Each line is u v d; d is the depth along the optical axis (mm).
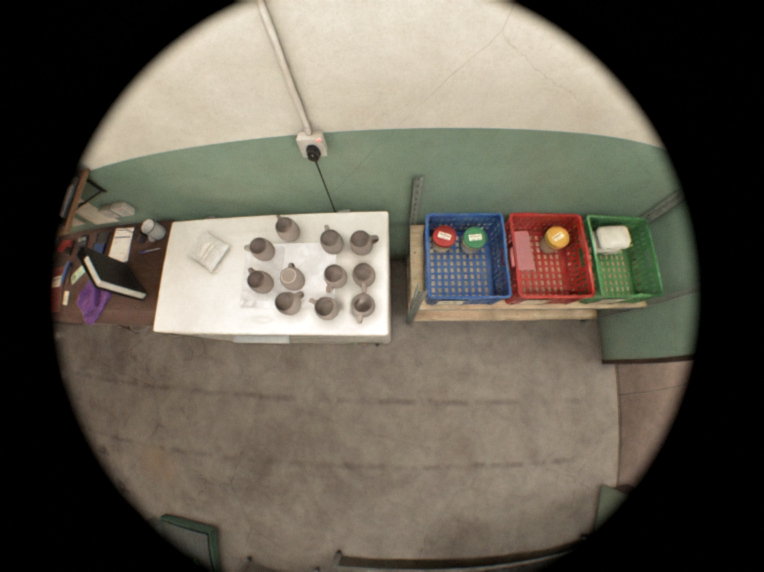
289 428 1887
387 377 1921
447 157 1023
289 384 1954
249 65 654
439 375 1902
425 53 634
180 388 1996
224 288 1237
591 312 1785
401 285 2059
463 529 1665
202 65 633
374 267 1211
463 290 1431
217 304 1222
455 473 1753
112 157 932
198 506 1792
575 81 660
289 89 721
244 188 1217
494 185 1186
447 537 1661
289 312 1110
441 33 580
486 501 1697
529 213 1305
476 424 1814
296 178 1156
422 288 1452
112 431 1947
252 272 1138
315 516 1744
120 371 2056
